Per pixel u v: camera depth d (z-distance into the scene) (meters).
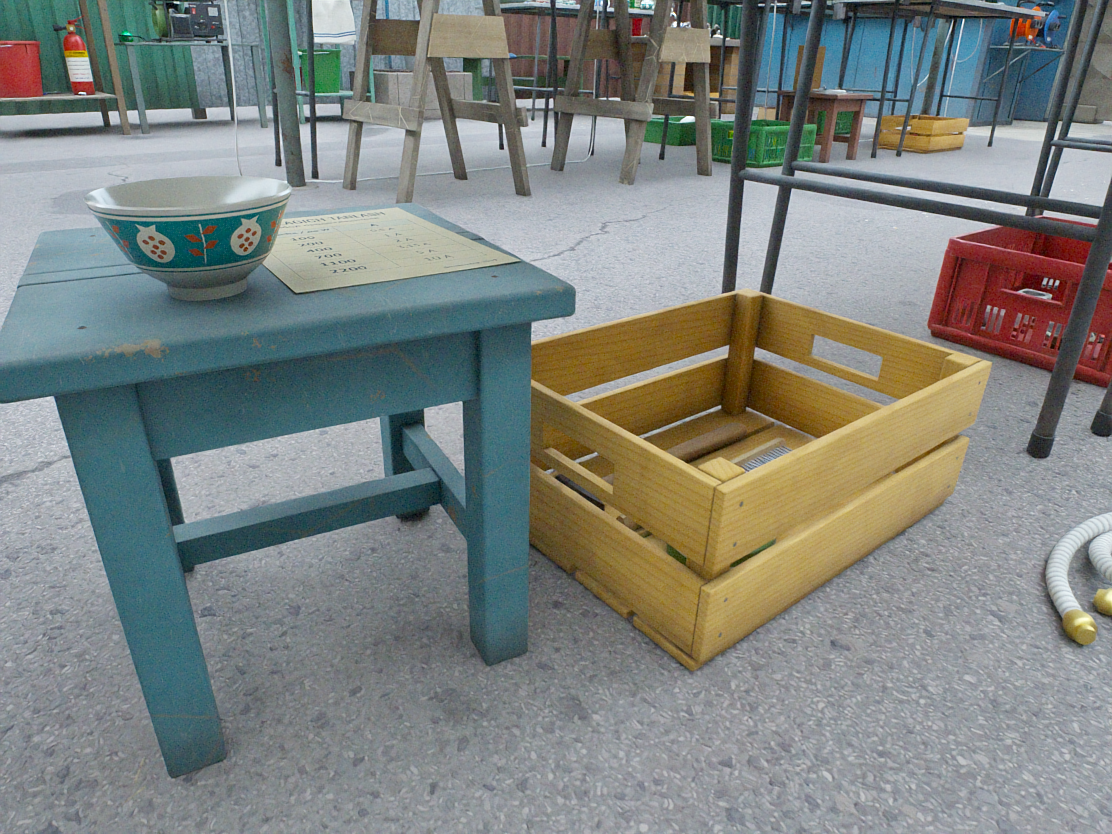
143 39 4.559
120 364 0.343
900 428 0.629
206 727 0.469
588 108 2.810
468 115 2.527
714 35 5.983
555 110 2.949
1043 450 0.883
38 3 4.164
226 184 0.445
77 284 0.429
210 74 4.859
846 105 3.400
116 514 0.389
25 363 0.325
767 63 7.133
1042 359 1.144
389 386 0.443
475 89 5.738
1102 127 6.521
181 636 0.435
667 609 0.568
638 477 0.555
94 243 0.519
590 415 0.587
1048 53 6.626
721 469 0.511
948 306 1.241
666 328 0.842
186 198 0.439
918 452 0.674
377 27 2.396
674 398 0.898
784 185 1.056
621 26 2.942
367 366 0.431
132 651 0.425
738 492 0.499
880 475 0.638
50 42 4.277
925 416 0.654
